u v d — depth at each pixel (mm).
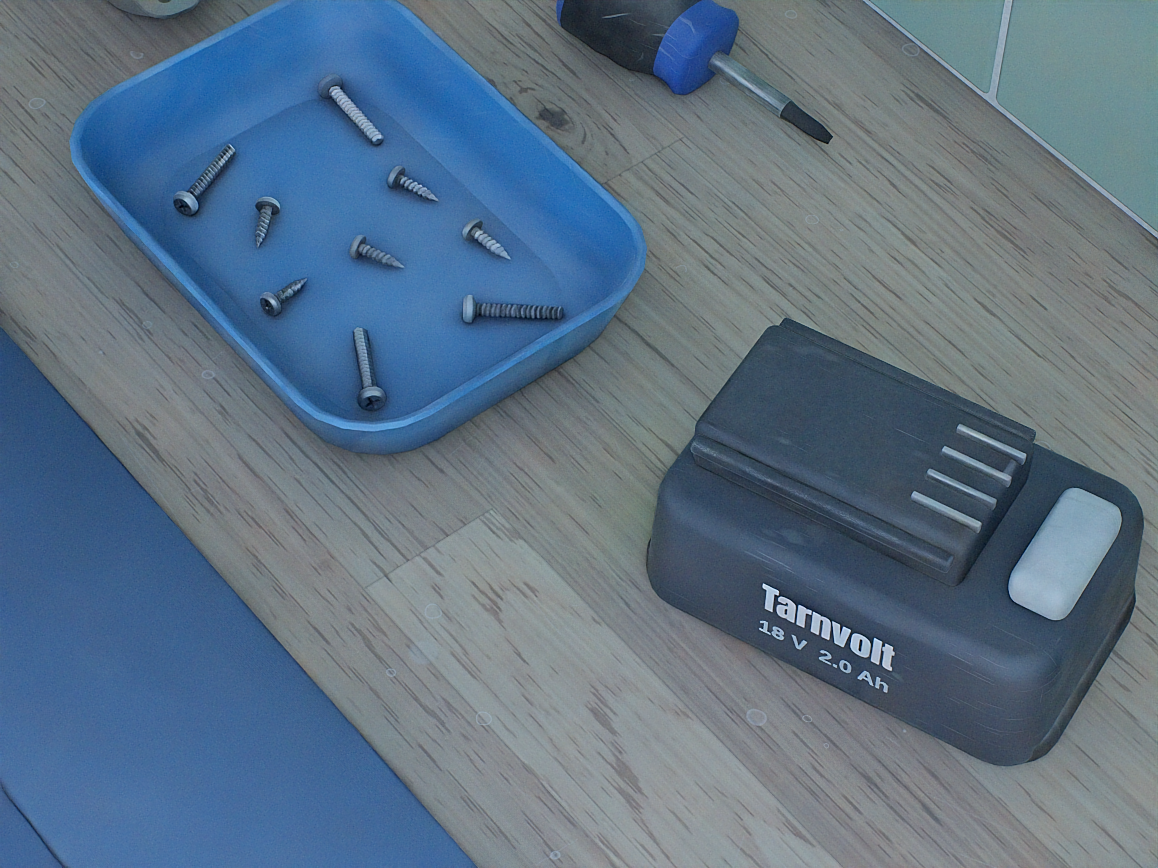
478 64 853
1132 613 732
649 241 810
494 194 813
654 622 729
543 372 769
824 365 708
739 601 711
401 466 759
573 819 693
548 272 797
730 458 692
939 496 683
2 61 852
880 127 838
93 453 739
